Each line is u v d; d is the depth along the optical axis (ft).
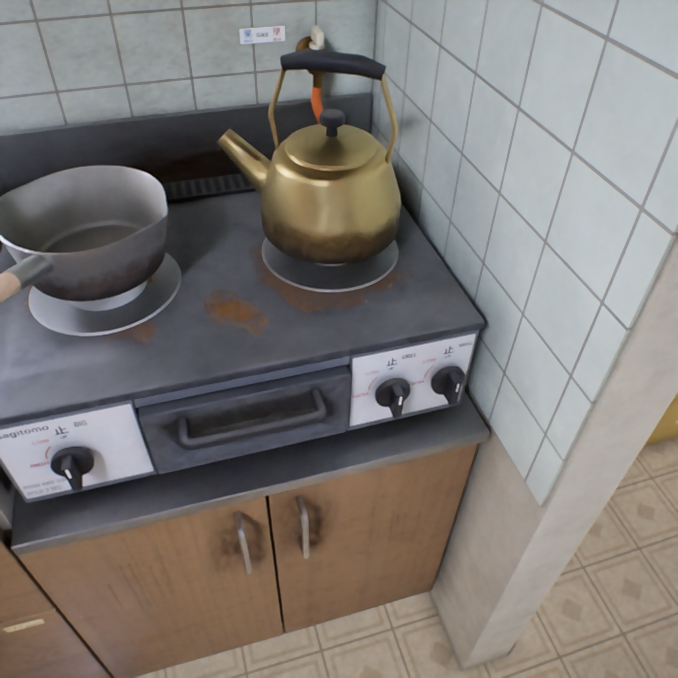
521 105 1.978
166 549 2.571
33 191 2.274
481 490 2.940
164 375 2.053
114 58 2.819
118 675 3.356
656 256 1.528
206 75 3.000
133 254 2.072
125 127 3.014
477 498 3.006
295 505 2.632
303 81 3.168
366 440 2.593
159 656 3.334
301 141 2.232
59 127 2.926
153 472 2.340
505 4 1.949
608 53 1.549
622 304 1.688
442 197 2.709
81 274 2.016
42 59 2.727
